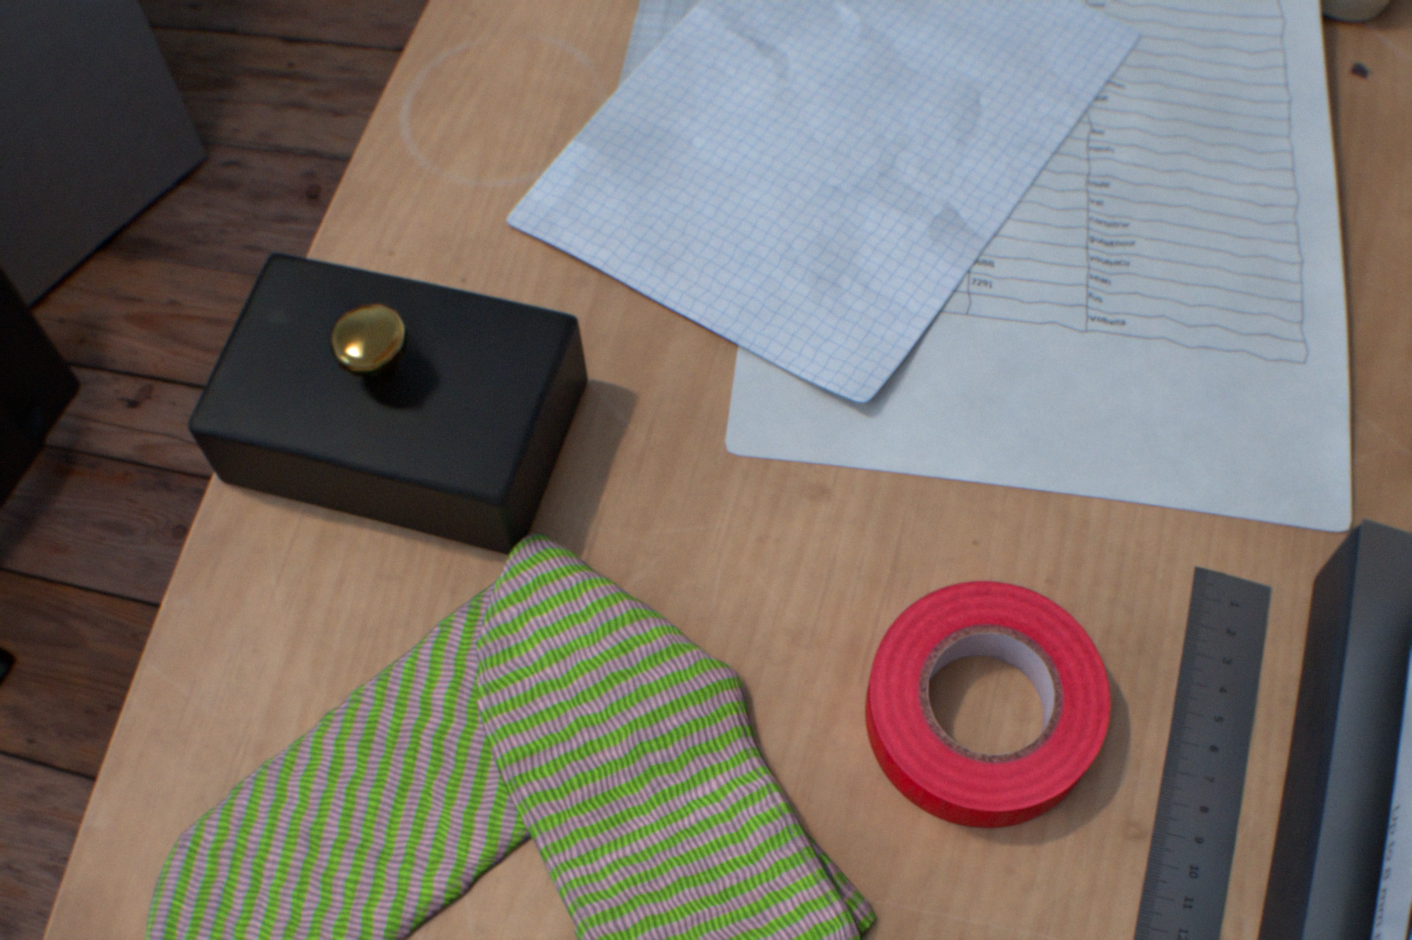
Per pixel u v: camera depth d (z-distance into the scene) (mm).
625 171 545
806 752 494
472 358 485
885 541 511
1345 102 560
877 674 479
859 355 524
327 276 495
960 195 540
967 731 495
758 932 462
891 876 484
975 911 481
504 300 491
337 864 482
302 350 487
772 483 517
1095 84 554
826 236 536
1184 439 519
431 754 491
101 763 1442
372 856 483
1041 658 480
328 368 485
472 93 561
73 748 1446
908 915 480
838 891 469
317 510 517
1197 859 483
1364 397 525
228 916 478
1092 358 525
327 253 543
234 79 1649
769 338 527
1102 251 535
